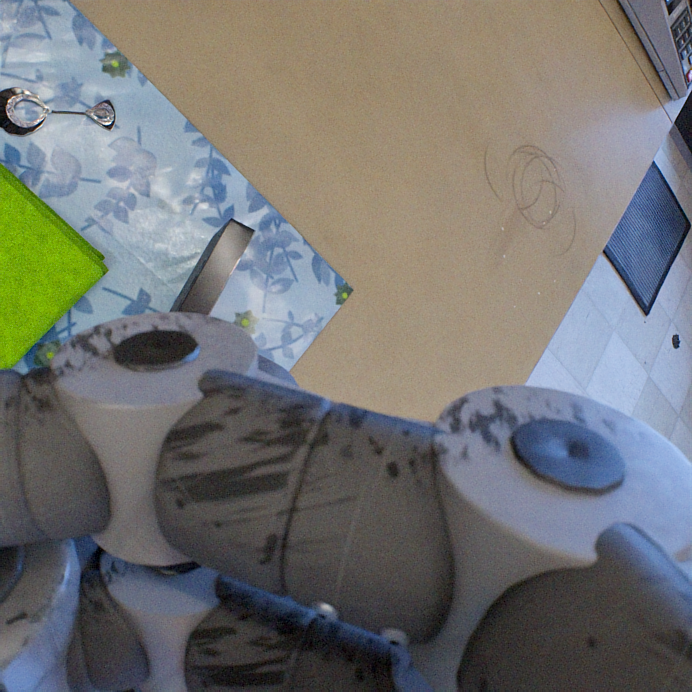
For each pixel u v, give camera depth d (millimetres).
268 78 414
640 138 653
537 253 555
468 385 506
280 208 418
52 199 339
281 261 416
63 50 341
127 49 363
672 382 2243
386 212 465
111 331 57
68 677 60
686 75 660
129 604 60
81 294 339
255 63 409
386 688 55
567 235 579
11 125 324
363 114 456
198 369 52
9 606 54
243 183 402
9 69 325
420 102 486
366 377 452
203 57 389
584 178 596
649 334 2164
